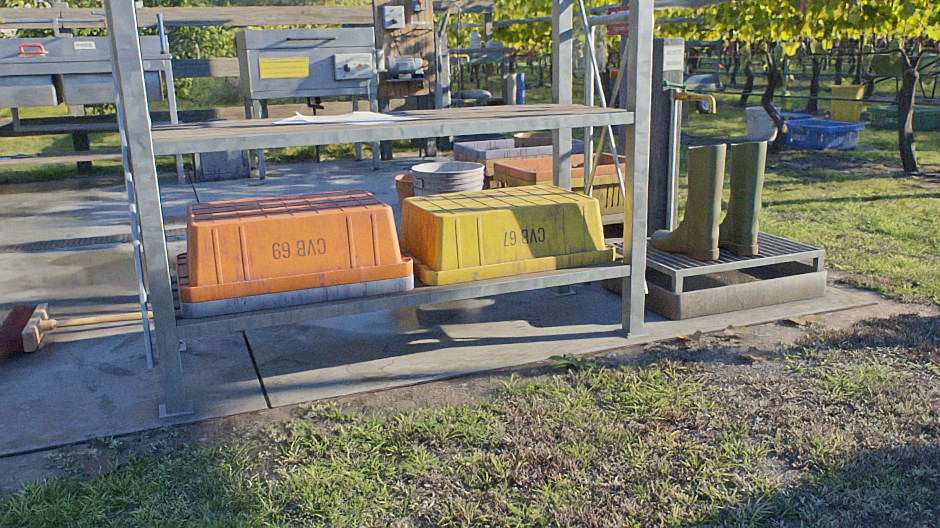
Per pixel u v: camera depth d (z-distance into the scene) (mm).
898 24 5121
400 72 6143
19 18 5766
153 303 1901
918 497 1523
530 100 12104
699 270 2542
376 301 2102
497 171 3654
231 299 2014
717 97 12222
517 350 2328
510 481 1628
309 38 5479
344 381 2145
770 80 6113
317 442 1784
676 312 2533
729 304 2595
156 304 1904
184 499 1595
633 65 2224
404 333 2491
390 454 1750
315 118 2336
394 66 6094
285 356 2334
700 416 1869
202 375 2213
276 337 2493
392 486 1607
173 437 1867
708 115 9401
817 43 5768
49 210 4710
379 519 1504
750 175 2581
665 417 1886
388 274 2139
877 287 2805
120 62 1757
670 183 2975
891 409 1869
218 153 5602
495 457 1717
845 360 2173
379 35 6180
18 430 1917
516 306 2723
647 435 1793
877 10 5044
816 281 2705
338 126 2080
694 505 1512
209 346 2432
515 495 1576
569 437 1758
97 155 5428
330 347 2395
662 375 2125
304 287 2070
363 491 1596
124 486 1631
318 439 1827
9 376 2247
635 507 1521
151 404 2038
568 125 2180
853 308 2629
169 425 1917
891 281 2867
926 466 1611
